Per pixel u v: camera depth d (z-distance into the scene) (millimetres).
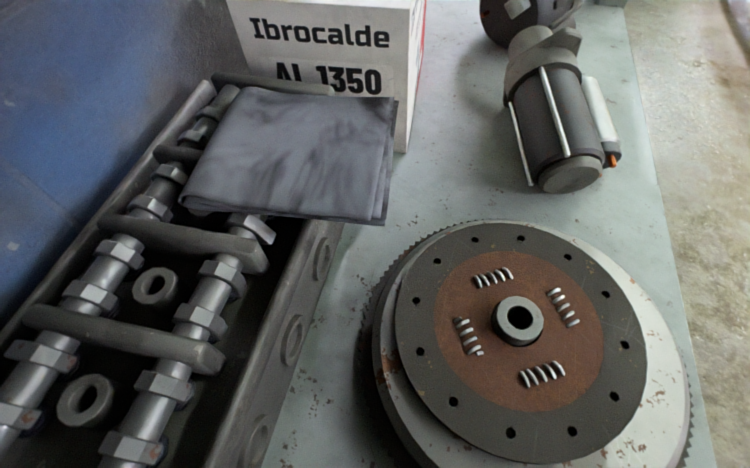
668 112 806
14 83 295
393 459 320
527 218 456
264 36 411
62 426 262
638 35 973
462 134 540
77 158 355
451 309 345
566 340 328
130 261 303
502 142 529
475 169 502
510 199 473
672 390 311
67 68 332
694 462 315
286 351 312
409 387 316
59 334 264
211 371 265
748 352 526
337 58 419
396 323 339
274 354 301
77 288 277
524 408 299
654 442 291
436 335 332
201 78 497
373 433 331
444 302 349
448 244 384
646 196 471
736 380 506
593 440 286
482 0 613
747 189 686
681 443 293
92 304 281
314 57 422
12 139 301
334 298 403
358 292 406
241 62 576
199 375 279
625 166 500
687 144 753
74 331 259
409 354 323
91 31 346
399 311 345
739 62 900
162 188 337
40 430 258
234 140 341
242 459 266
